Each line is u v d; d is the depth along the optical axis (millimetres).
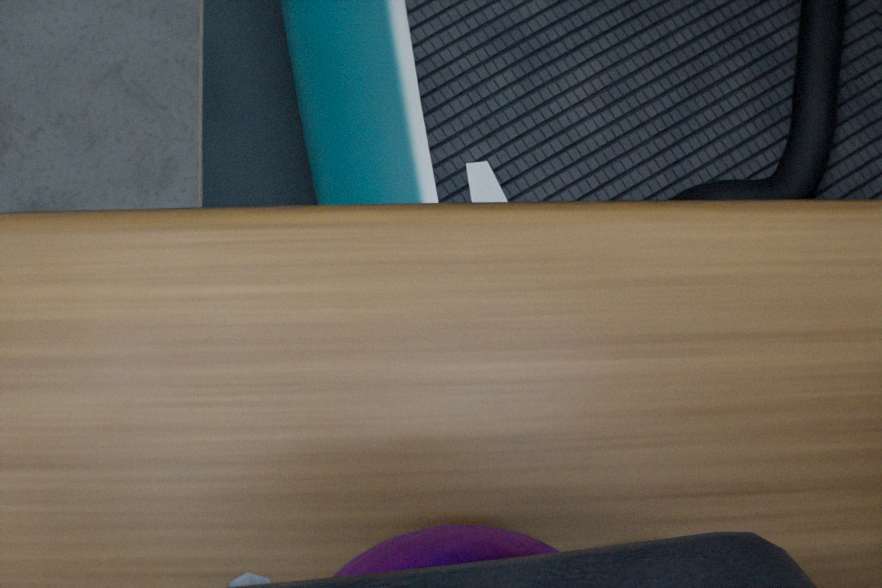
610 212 165
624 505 161
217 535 157
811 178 594
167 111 1002
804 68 604
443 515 159
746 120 614
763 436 163
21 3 1000
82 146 994
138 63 1003
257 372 159
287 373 159
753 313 164
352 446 159
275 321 159
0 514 155
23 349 157
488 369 161
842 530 163
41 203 988
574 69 610
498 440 160
